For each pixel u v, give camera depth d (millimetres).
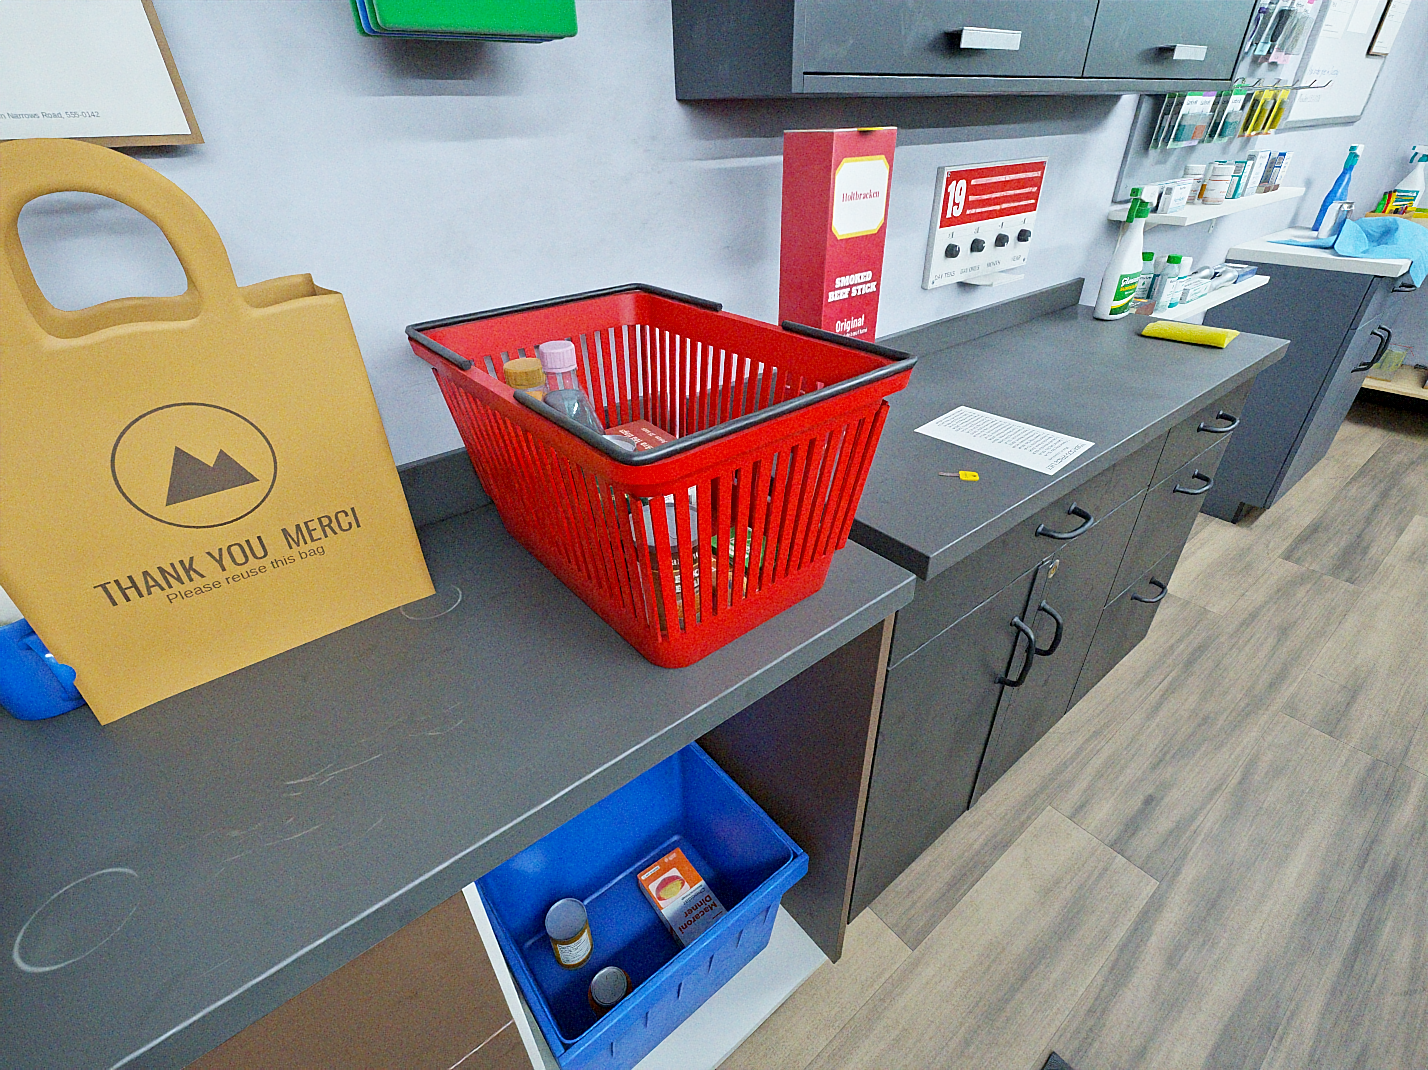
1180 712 1692
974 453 941
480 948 515
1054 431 998
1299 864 1349
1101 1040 1103
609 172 788
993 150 1217
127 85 499
